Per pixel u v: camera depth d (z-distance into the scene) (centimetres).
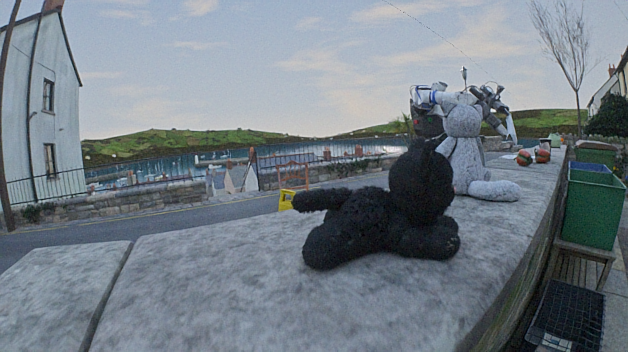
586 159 113.5
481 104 90.0
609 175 61.3
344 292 20.6
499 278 17.4
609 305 40.9
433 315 15.2
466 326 13.4
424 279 20.5
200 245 33.4
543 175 54.2
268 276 24.5
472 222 32.0
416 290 19.0
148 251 30.7
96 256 27.3
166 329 15.3
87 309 15.7
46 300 14.1
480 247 24.0
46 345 8.6
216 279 24.0
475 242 25.6
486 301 15.3
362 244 25.5
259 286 22.5
